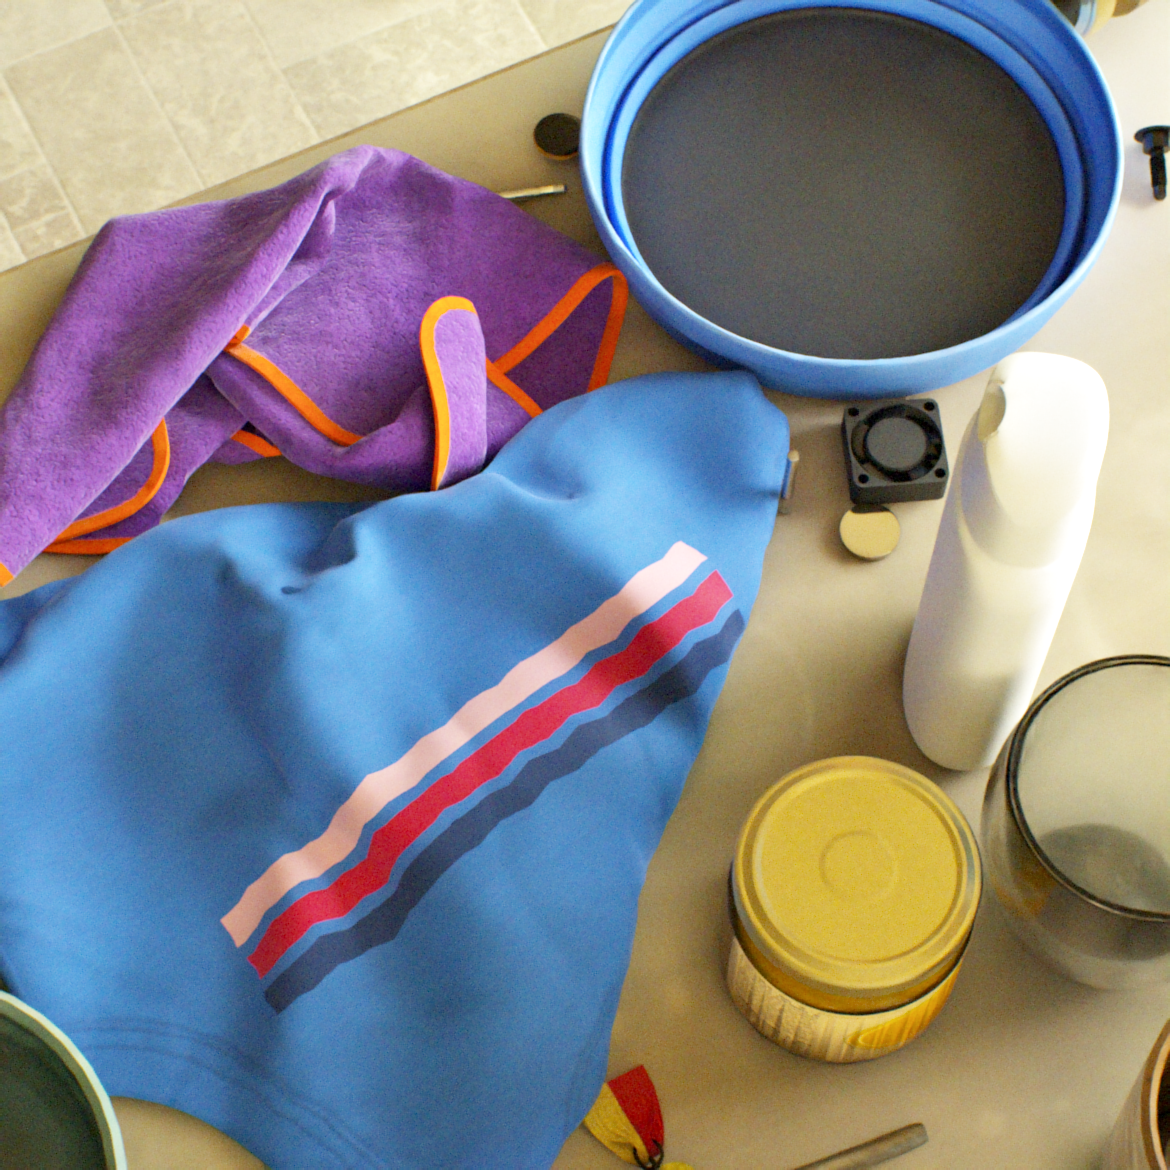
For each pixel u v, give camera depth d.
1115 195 0.959
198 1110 0.849
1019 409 0.765
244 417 0.943
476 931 0.849
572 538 0.898
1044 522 0.764
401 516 0.903
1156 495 0.949
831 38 1.024
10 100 2.043
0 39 2.066
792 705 0.913
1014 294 0.979
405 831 0.865
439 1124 0.838
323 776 0.872
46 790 0.883
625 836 0.871
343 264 0.967
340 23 2.077
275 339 0.949
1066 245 0.977
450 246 0.969
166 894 0.877
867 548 0.935
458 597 0.905
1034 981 0.874
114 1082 0.853
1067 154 0.995
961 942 0.804
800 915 0.804
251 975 0.863
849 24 1.027
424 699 0.889
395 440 0.918
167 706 0.902
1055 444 0.761
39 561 0.931
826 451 0.954
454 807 0.867
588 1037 0.844
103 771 0.892
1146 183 1.003
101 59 2.060
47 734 0.890
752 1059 0.862
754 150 1.000
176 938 0.870
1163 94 1.020
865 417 0.950
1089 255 0.949
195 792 0.891
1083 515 0.778
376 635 0.891
